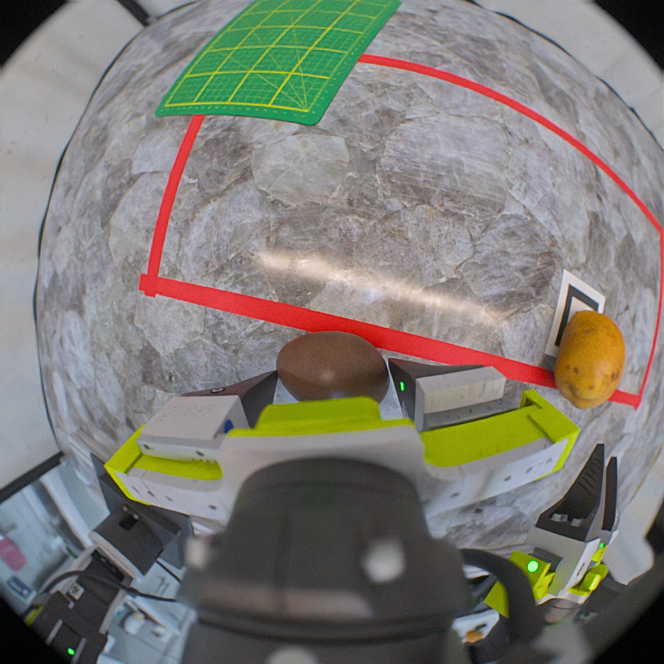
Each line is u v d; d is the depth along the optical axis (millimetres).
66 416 254
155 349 207
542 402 73
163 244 190
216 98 159
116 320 208
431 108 149
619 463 179
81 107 155
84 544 317
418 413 94
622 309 153
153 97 163
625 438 172
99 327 212
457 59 131
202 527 207
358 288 181
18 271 176
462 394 84
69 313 217
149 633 464
